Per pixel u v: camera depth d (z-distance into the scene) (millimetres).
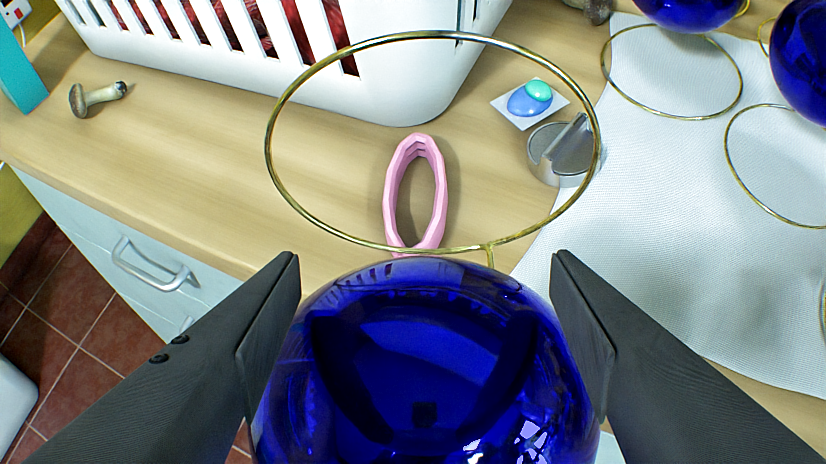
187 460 78
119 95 530
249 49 457
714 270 379
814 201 400
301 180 456
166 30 484
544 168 419
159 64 540
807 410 316
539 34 526
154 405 84
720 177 420
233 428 99
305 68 448
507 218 419
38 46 624
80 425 77
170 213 452
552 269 151
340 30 445
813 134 436
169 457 75
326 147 472
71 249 1592
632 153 440
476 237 413
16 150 521
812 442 304
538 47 516
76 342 1421
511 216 420
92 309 1473
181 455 77
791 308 355
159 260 609
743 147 434
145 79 550
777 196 406
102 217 595
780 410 319
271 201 448
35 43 630
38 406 1324
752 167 423
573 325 128
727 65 488
